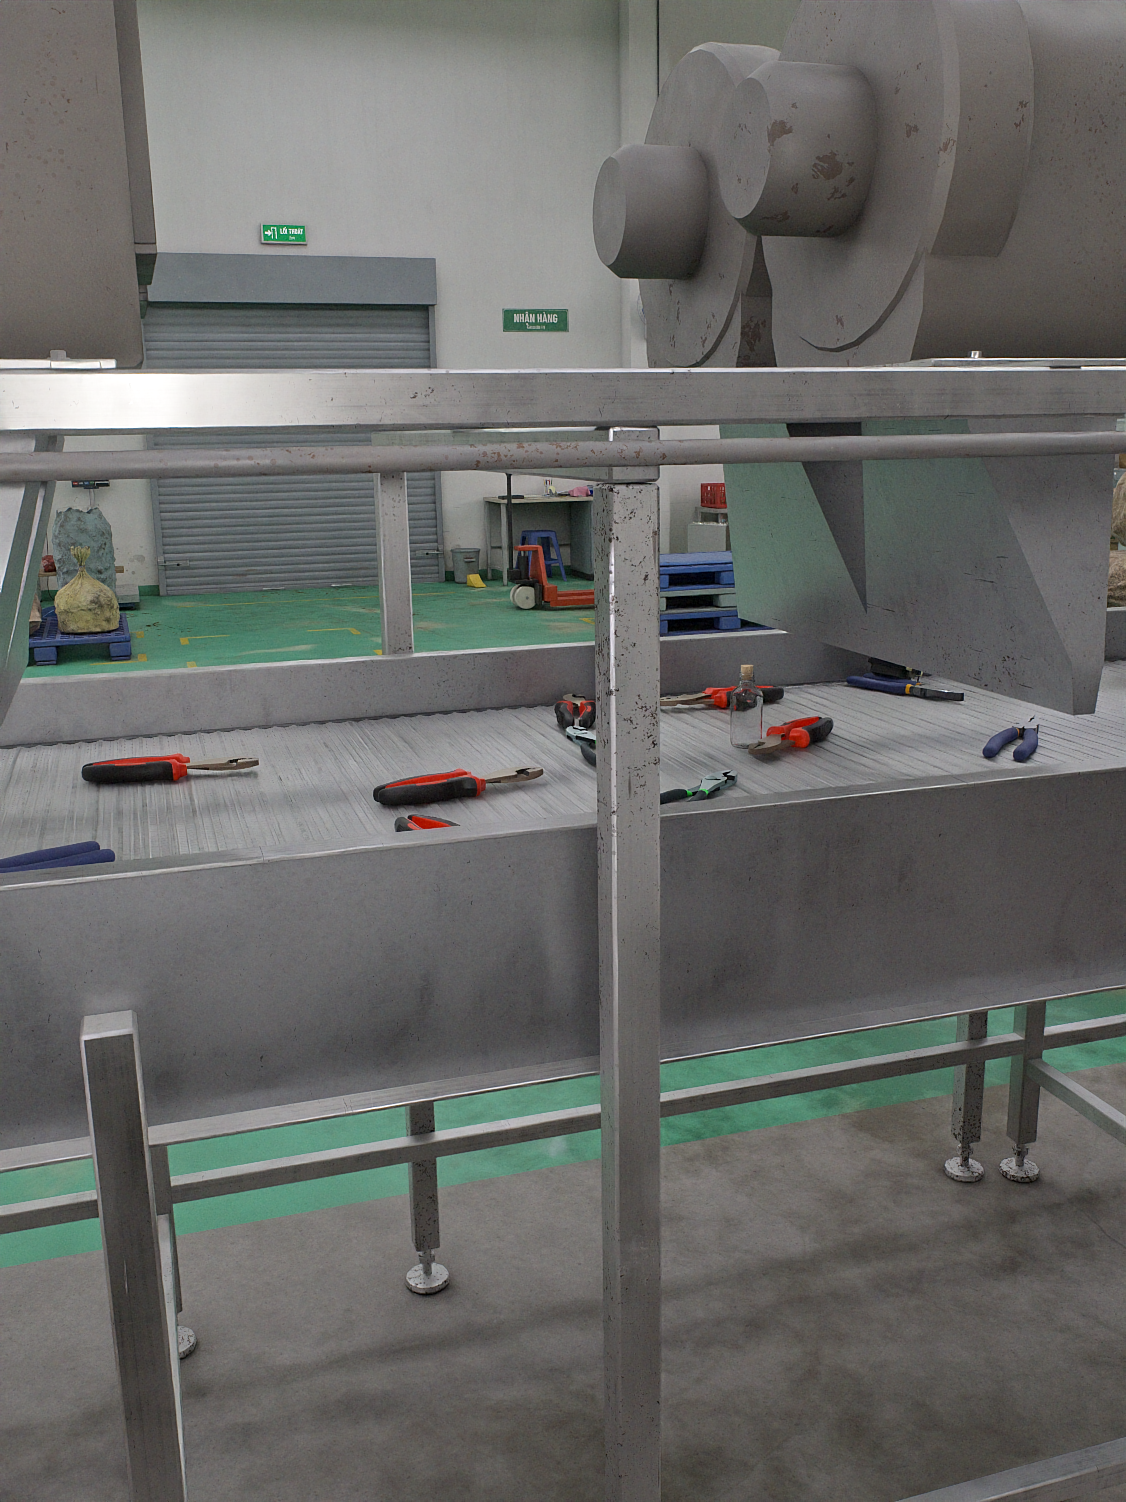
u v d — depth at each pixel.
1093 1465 1.420
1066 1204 2.385
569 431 1.055
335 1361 2.014
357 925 1.073
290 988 1.067
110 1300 1.037
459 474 12.369
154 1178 1.962
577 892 1.125
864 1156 2.553
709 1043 1.183
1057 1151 2.559
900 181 1.201
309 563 12.064
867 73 1.235
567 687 1.986
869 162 1.234
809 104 1.207
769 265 1.455
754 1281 2.185
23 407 0.851
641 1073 1.096
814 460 1.003
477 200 11.887
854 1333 2.056
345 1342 2.055
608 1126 1.118
